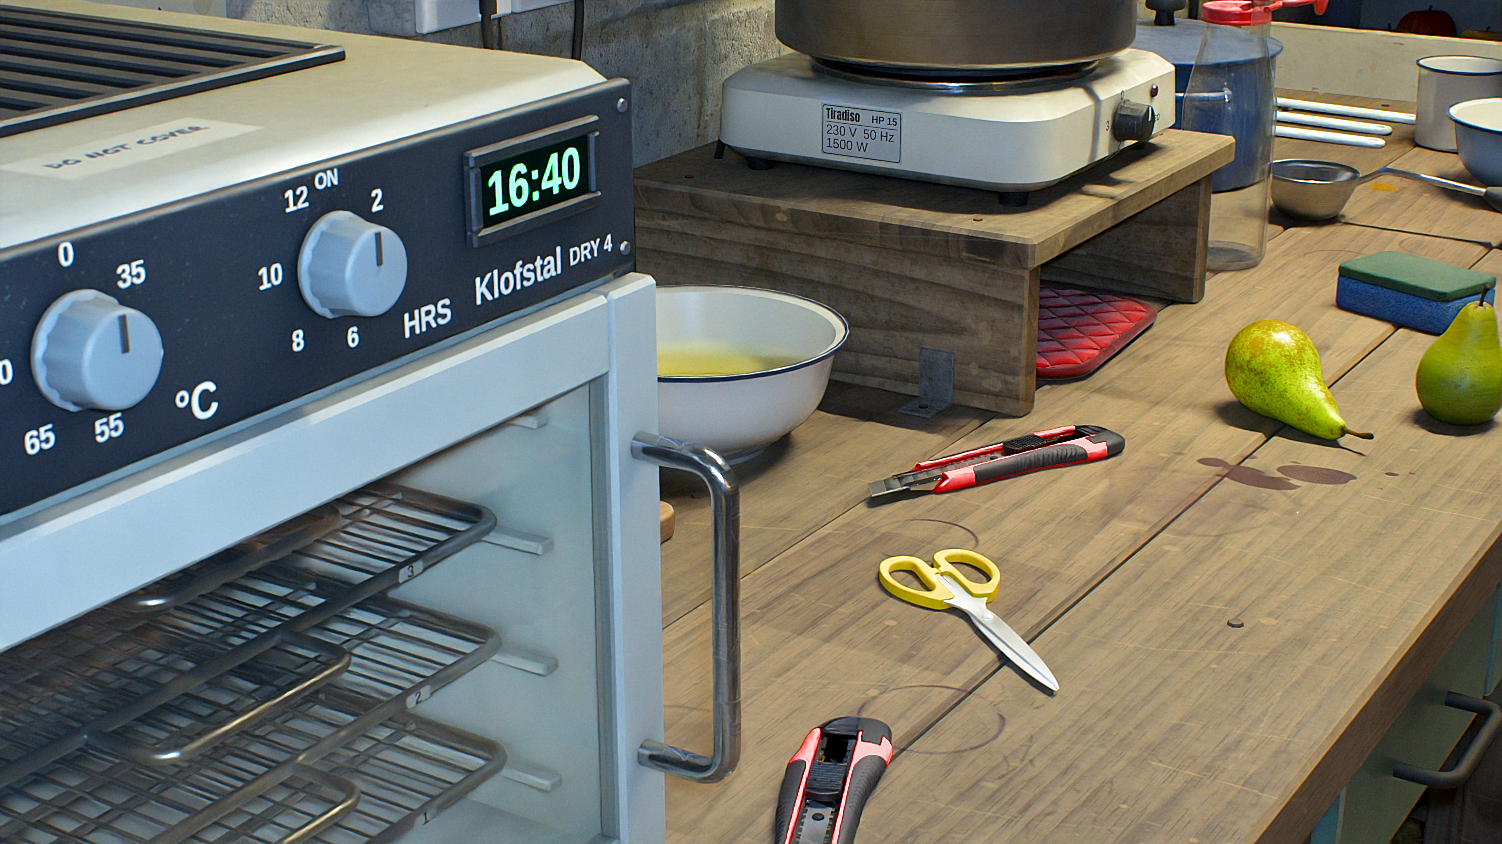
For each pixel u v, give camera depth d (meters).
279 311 0.601
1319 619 1.077
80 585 0.548
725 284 1.448
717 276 1.449
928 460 1.287
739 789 0.919
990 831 0.887
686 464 0.739
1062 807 0.905
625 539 0.758
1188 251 1.575
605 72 1.527
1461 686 1.299
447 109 0.664
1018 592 1.108
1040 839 0.881
